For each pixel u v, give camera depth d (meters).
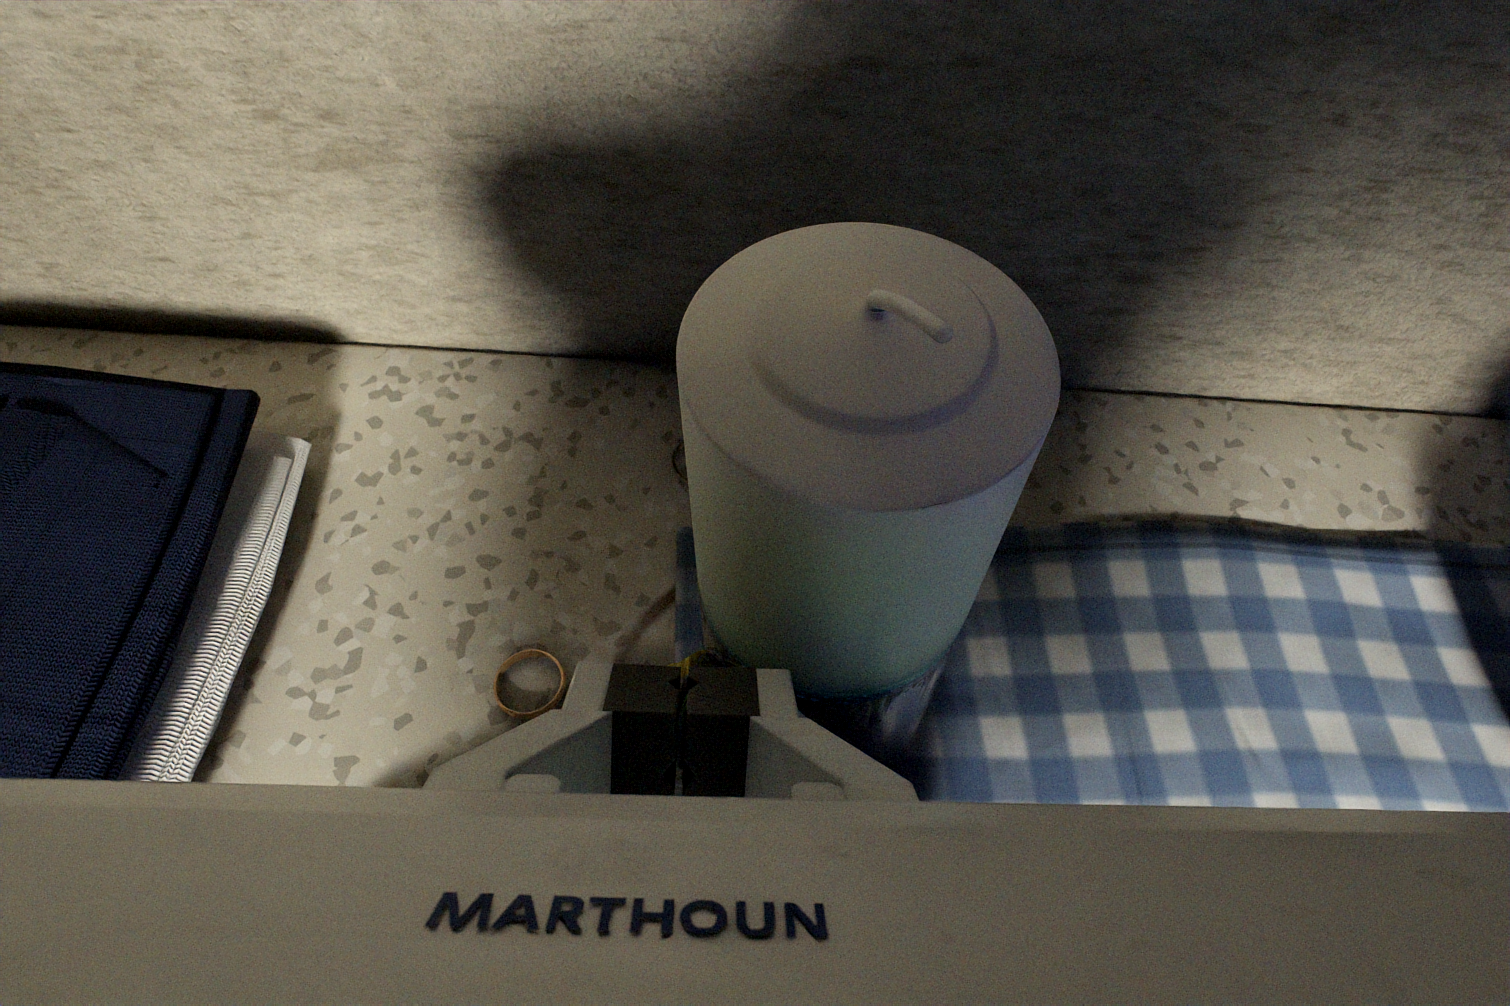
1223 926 0.069
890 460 0.120
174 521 0.238
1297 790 0.244
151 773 0.220
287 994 0.056
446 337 0.322
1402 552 0.287
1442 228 0.261
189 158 0.263
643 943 0.063
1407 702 0.260
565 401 0.311
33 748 0.199
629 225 0.276
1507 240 0.263
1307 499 0.300
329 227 0.282
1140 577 0.279
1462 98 0.228
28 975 0.056
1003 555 0.282
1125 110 0.236
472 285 0.300
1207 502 0.298
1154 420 0.316
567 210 0.273
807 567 0.133
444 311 0.311
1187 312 0.294
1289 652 0.267
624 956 0.061
